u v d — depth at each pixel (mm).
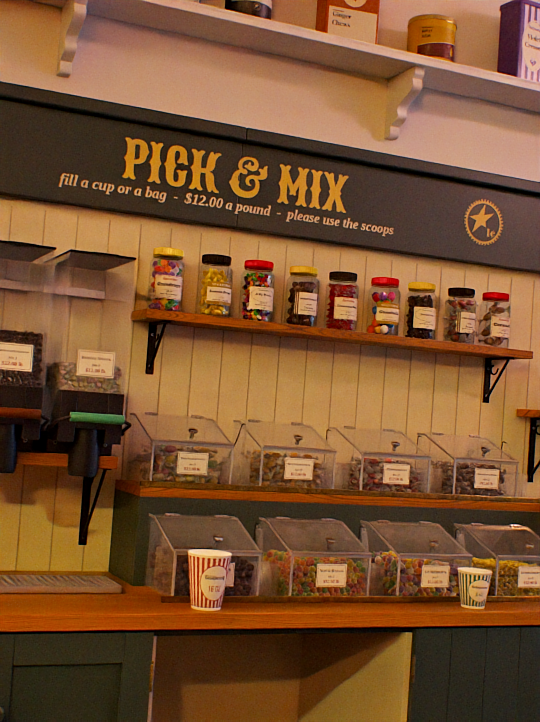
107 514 2685
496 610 2516
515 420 3180
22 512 2601
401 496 2781
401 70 2976
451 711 2458
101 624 2127
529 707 2544
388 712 2476
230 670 2814
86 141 2644
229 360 2822
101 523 2678
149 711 2194
